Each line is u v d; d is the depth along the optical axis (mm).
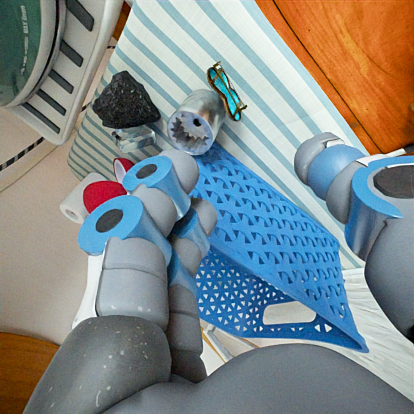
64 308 469
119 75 207
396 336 403
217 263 406
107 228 68
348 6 761
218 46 185
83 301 55
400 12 761
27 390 406
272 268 202
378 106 899
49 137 365
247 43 176
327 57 841
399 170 64
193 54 197
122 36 208
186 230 101
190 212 108
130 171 93
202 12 171
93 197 264
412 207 56
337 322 210
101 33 213
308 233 261
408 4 754
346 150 81
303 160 92
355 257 305
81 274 516
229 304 382
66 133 339
